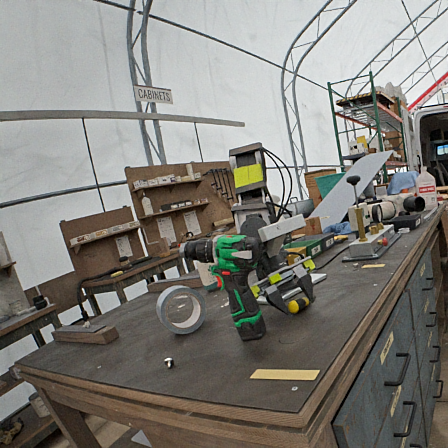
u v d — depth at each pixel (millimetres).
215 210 4012
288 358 507
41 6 1624
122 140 2904
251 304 569
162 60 3233
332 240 1366
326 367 467
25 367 639
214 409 421
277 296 655
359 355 582
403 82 11642
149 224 3024
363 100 7895
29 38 1653
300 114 6866
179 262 2825
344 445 516
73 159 2382
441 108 6258
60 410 750
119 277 2189
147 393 461
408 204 1736
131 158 3053
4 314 1650
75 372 556
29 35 1642
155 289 1152
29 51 1697
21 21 1518
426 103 14951
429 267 1511
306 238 1420
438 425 1565
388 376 766
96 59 2385
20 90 1729
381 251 1100
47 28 1778
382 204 1733
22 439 1404
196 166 3636
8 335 1376
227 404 410
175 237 3381
